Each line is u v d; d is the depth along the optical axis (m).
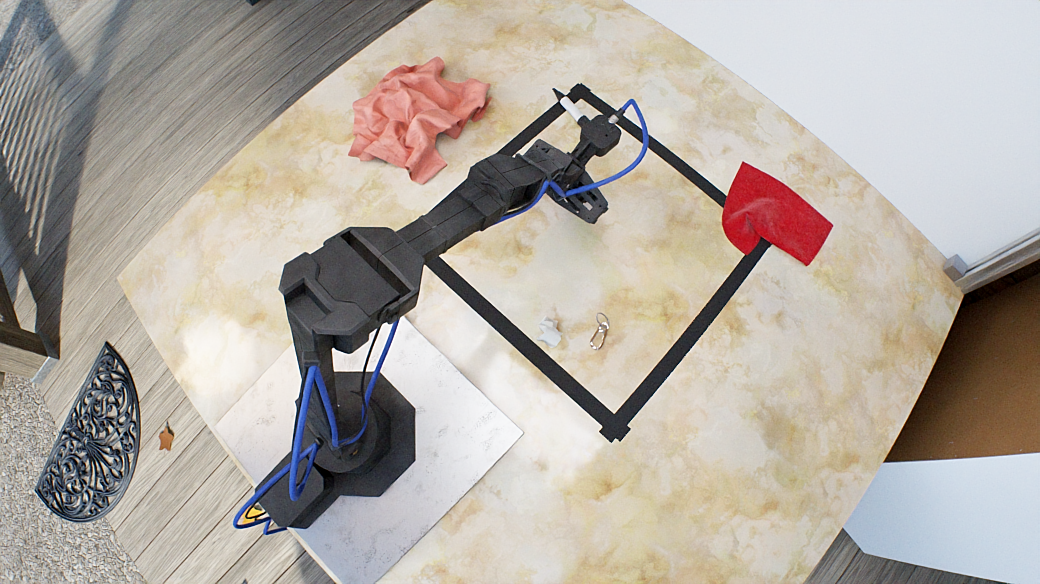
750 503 0.760
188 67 2.038
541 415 0.810
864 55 0.740
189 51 2.073
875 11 0.659
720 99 0.998
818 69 0.844
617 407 0.813
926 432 0.900
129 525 1.422
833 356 0.831
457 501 0.762
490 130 0.971
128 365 1.603
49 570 1.342
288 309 0.433
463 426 0.797
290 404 0.806
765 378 0.822
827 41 0.780
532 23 1.062
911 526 1.004
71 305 1.677
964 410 0.823
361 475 0.764
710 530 0.749
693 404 0.812
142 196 1.822
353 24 2.069
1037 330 0.749
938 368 1.054
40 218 1.812
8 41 2.284
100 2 2.293
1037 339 0.731
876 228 0.909
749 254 0.890
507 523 0.759
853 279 0.875
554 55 1.031
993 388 0.776
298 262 0.440
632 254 0.891
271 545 1.428
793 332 0.846
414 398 0.810
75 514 1.414
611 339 0.846
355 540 0.740
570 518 0.760
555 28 1.057
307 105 1.001
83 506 1.428
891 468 0.955
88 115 1.988
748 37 0.916
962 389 0.885
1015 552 0.685
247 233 0.912
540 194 0.614
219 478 1.489
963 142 0.688
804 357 0.832
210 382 0.825
